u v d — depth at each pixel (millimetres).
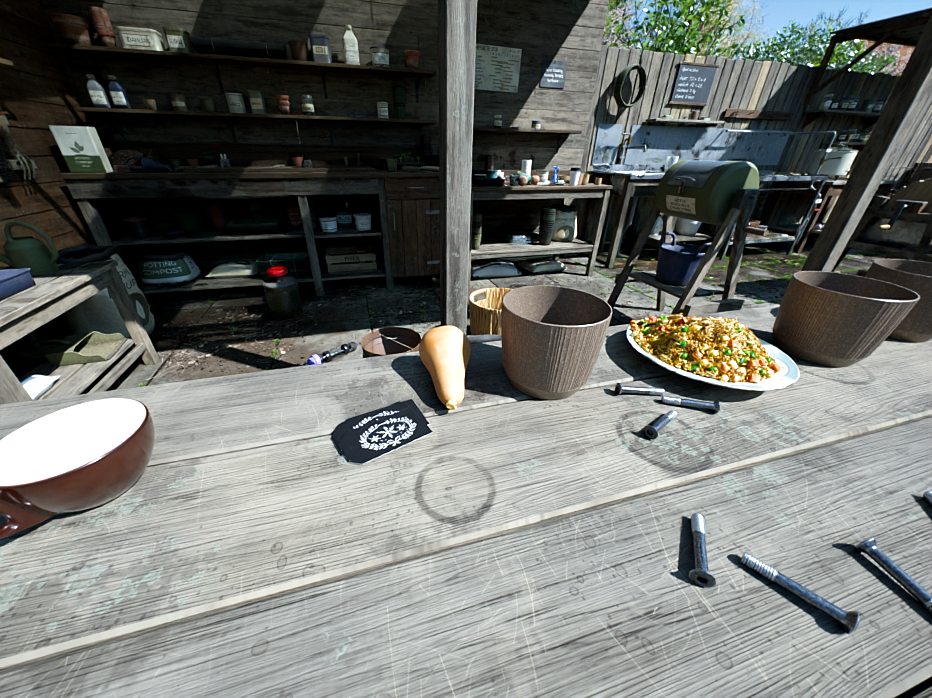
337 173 2450
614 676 202
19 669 201
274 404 412
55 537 269
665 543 271
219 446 353
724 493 312
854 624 214
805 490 316
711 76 3557
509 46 2906
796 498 308
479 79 2953
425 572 250
